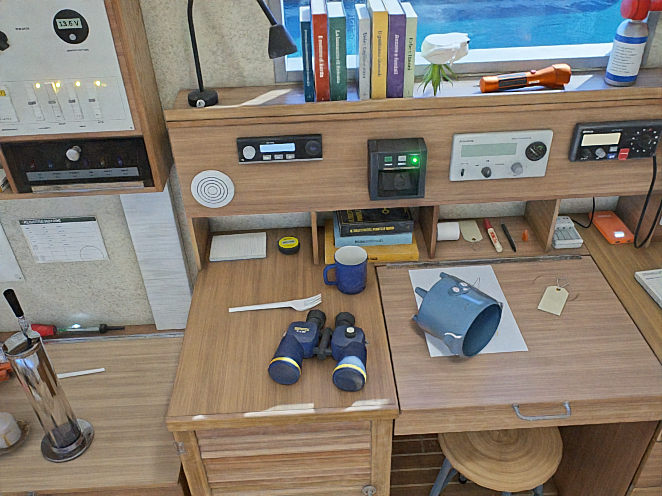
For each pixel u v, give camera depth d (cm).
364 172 139.5
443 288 124.9
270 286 148.5
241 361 128.6
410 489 190.2
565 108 131.4
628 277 147.0
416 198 137.1
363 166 138.5
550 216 150.9
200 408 118.9
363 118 130.7
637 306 138.6
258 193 141.6
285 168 137.9
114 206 162.8
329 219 167.3
